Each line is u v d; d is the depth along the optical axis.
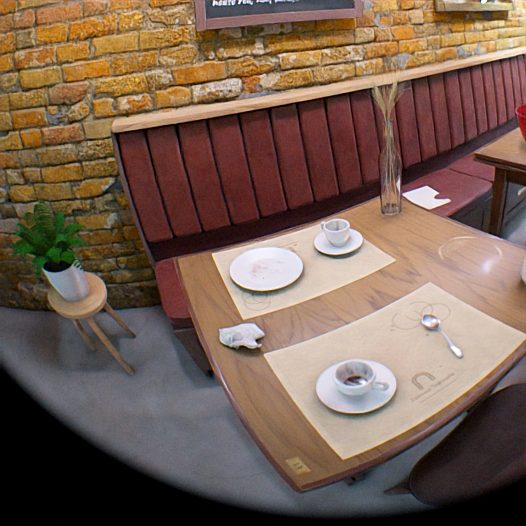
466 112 2.054
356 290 0.588
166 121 1.154
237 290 0.585
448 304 0.500
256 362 0.377
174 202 1.151
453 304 0.497
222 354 0.385
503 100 2.300
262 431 0.217
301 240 0.802
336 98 1.577
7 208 0.795
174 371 0.763
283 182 1.422
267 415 0.254
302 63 1.643
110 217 1.131
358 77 1.824
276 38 1.567
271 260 0.699
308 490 0.104
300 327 0.479
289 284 0.617
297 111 1.505
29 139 0.923
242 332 0.437
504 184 1.228
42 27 0.971
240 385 0.315
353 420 0.249
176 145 1.193
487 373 0.297
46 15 0.977
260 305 0.540
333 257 0.718
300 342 0.437
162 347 0.893
